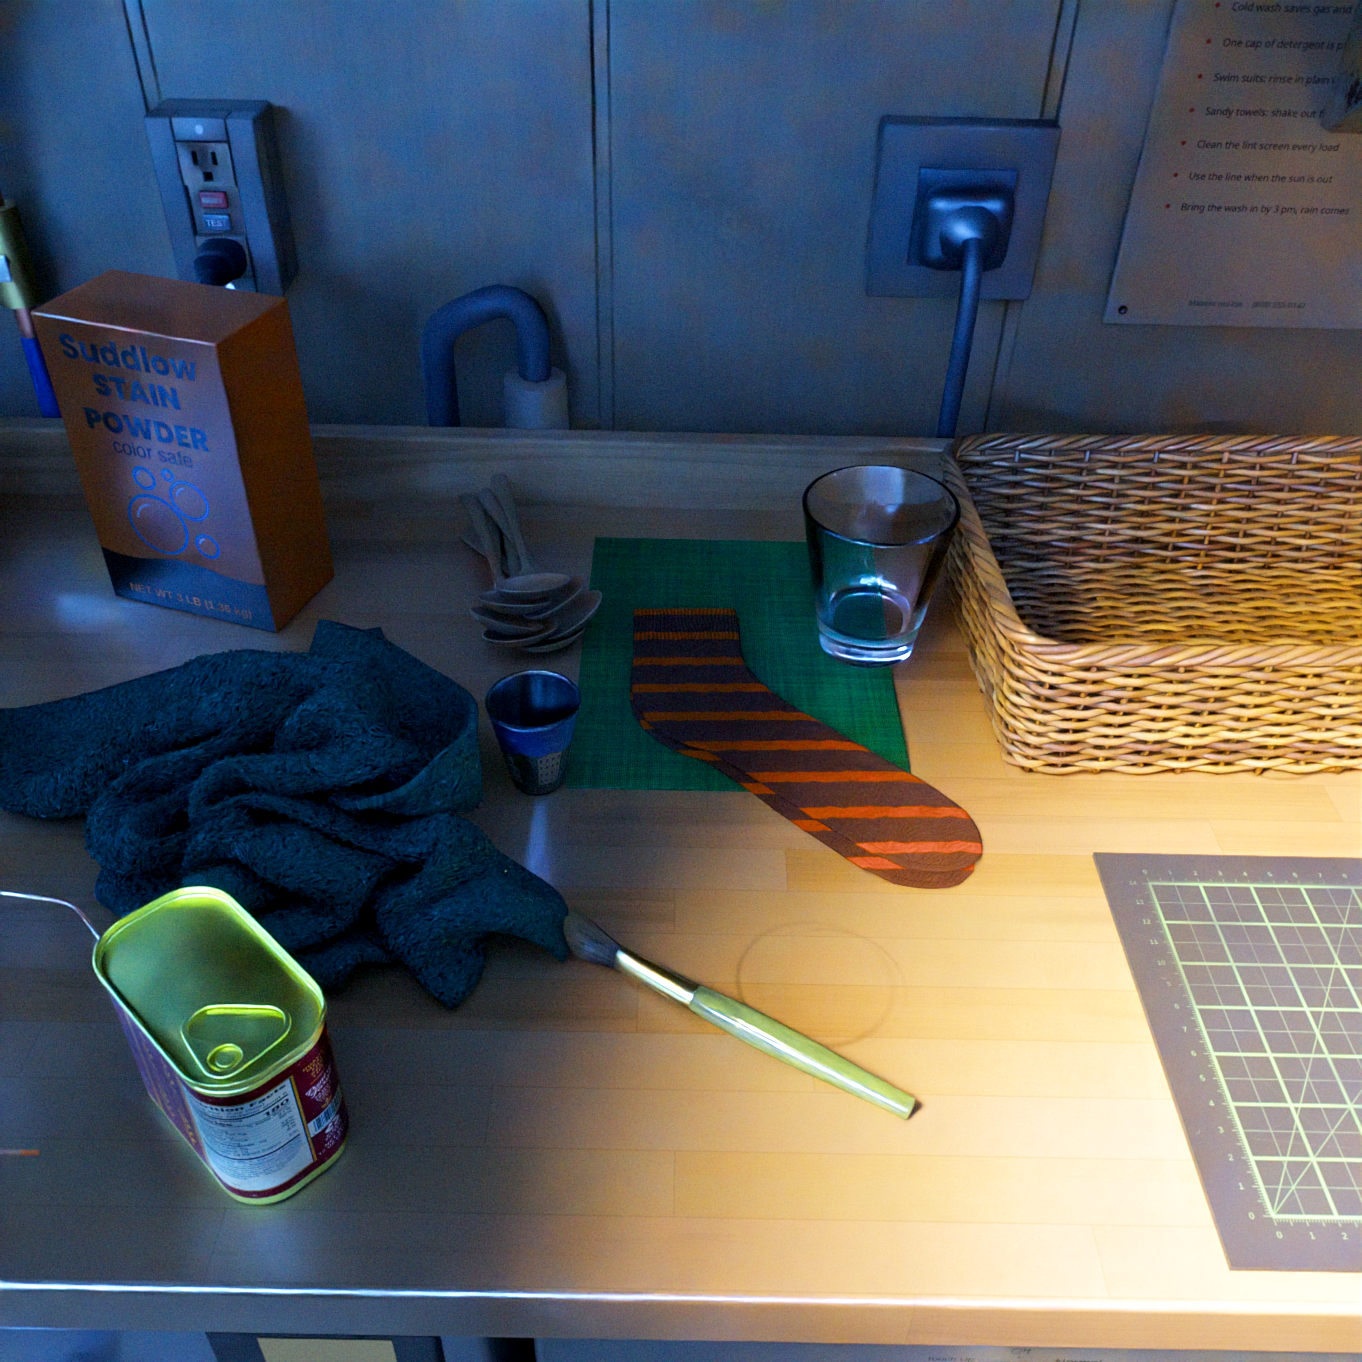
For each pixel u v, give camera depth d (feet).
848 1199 1.703
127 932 1.691
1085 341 3.239
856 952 2.030
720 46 2.829
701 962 2.008
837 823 2.233
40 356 3.154
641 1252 1.640
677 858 2.181
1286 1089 1.835
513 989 1.959
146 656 2.586
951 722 2.476
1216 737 2.291
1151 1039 1.912
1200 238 3.057
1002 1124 1.795
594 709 2.473
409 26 2.809
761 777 2.311
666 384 3.319
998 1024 1.927
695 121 2.925
